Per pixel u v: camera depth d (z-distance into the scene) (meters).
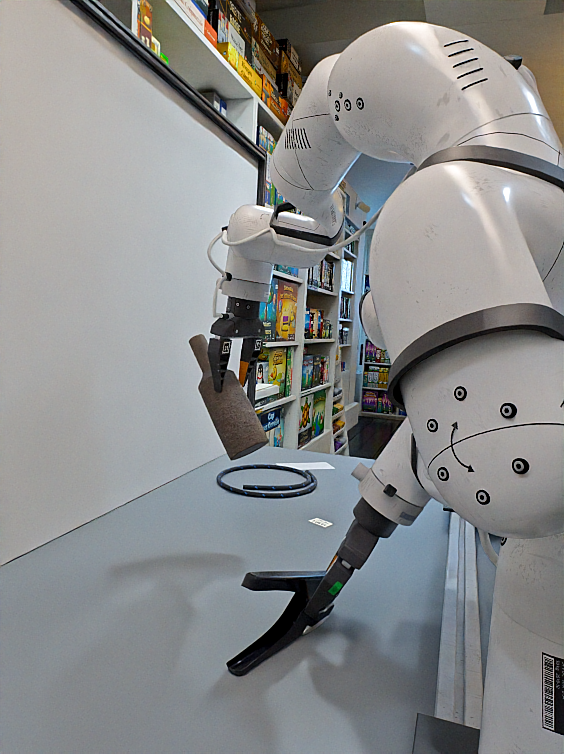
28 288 0.780
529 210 0.267
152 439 1.133
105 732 0.478
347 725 0.502
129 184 0.984
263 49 2.243
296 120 0.552
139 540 0.889
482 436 0.245
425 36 0.360
